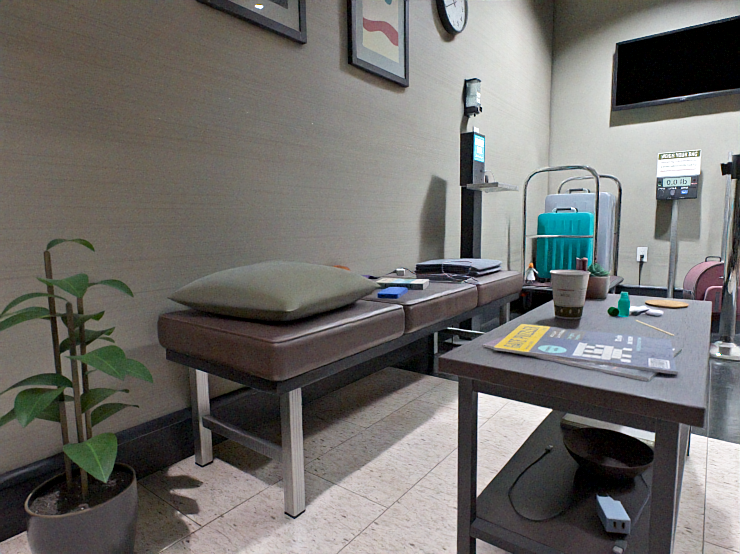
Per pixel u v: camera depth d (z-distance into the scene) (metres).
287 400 1.018
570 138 3.867
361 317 1.145
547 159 3.962
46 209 1.028
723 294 2.253
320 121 1.708
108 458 0.778
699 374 0.680
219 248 1.393
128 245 1.177
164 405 1.282
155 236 1.232
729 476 1.198
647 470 0.980
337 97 1.775
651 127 3.507
